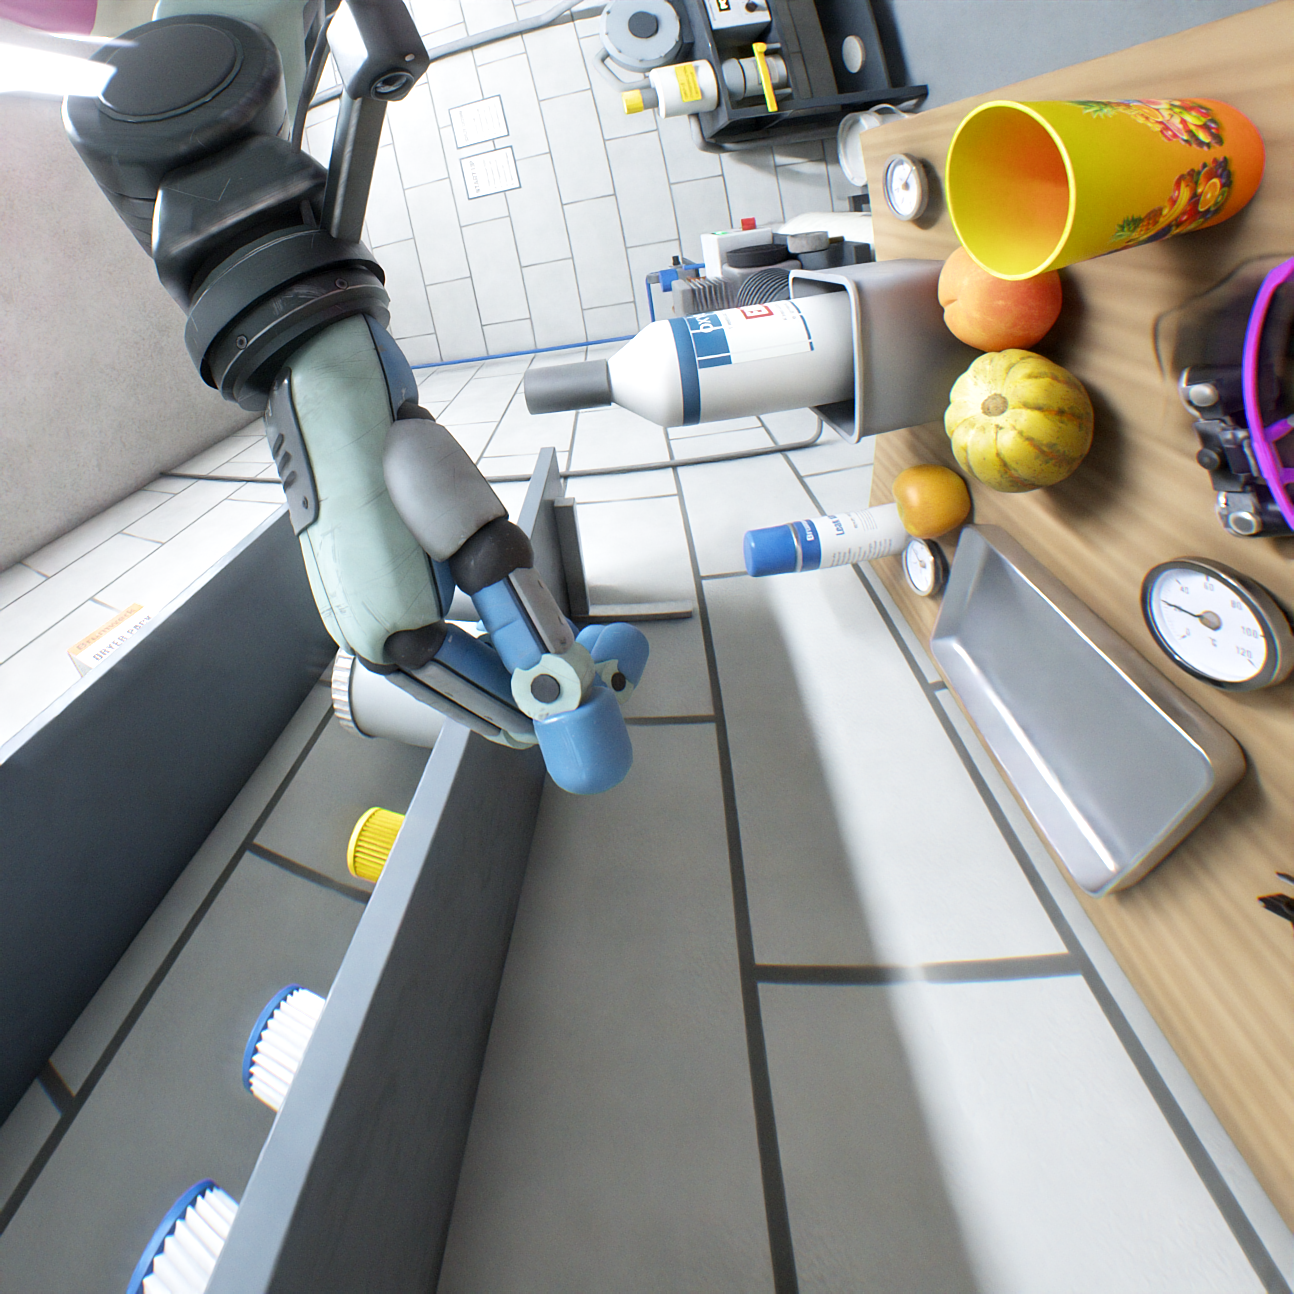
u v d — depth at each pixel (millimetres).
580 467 961
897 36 1063
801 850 199
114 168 113
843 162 1348
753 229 1020
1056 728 139
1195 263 91
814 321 327
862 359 291
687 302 937
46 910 147
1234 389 72
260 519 994
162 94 115
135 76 116
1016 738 165
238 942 193
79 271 1198
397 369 117
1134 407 126
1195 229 85
